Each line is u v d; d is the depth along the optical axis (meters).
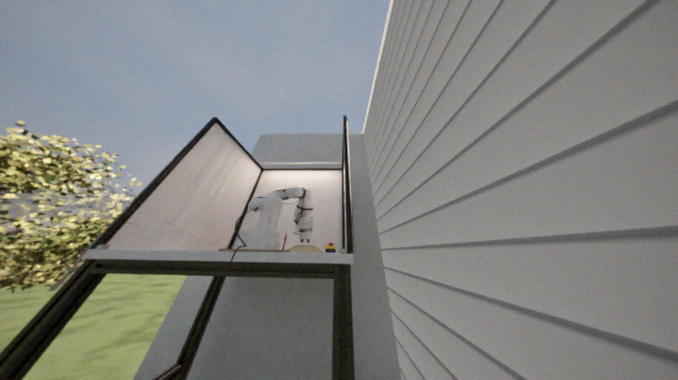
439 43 0.539
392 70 1.007
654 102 0.171
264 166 1.804
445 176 0.502
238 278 1.114
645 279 0.175
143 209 0.640
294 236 1.183
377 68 1.414
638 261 0.179
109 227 0.541
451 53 0.481
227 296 1.050
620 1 0.193
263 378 0.828
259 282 1.097
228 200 1.133
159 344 0.912
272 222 0.614
